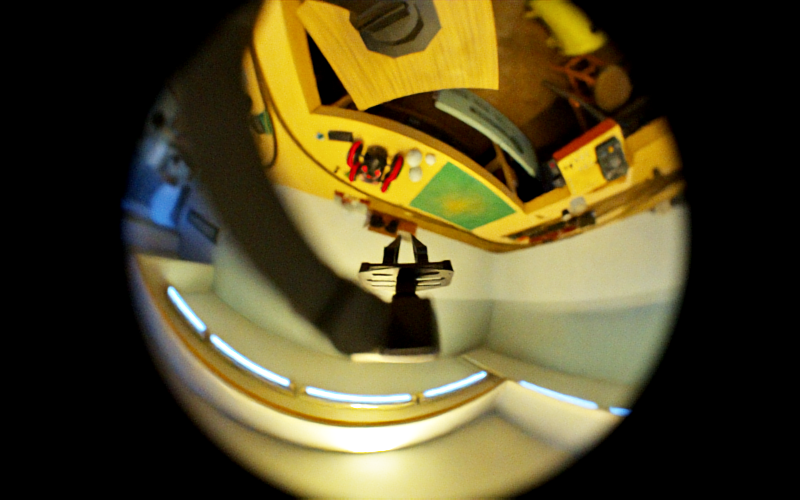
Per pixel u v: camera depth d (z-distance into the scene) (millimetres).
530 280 981
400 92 275
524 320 870
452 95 588
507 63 294
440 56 143
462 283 1237
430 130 1018
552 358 378
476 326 1198
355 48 121
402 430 126
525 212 652
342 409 235
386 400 342
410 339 56
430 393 418
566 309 503
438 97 549
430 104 927
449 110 572
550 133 641
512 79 405
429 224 1105
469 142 1225
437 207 840
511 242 1082
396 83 245
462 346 1079
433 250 1212
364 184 750
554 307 627
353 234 1006
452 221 971
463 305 1205
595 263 354
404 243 1133
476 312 1241
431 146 453
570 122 375
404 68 194
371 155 444
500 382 298
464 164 497
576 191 308
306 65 138
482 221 868
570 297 503
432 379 625
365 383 496
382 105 931
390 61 173
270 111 231
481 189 587
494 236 1052
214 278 364
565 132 504
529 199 1085
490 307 1330
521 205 648
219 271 419
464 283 1245
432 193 718
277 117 272
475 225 947
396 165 466
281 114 269
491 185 544
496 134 637
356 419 198
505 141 658
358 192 841
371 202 938
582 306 365
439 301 1130
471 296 1239
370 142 463
